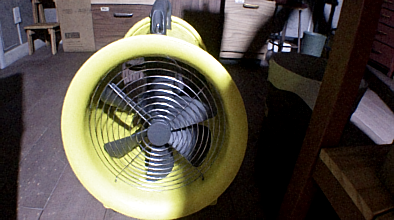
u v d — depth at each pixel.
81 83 0.321
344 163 0.307
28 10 1.646
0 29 1.304
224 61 1.727
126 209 0.457
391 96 1.479
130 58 0.325
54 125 0.840
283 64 0.640
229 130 0.417
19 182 0.574
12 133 0.765
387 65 1.977
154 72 0.407
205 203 0.473
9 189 0.545
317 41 1.813
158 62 0.392
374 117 1.129
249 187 0.650
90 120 0.420
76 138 0.371
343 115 0.320
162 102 0.426
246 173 0.700
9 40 1.430
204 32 1.548
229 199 0.607
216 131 0.524
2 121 0.825
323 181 0.338
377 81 1.783
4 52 1.382
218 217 0.555
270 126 0.573
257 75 1.553
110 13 1.422
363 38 0.265
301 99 0.468
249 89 1.315
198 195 0.475
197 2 1.452
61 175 0.624
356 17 0.257
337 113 0.317
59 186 0.587
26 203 0.520
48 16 1.889
